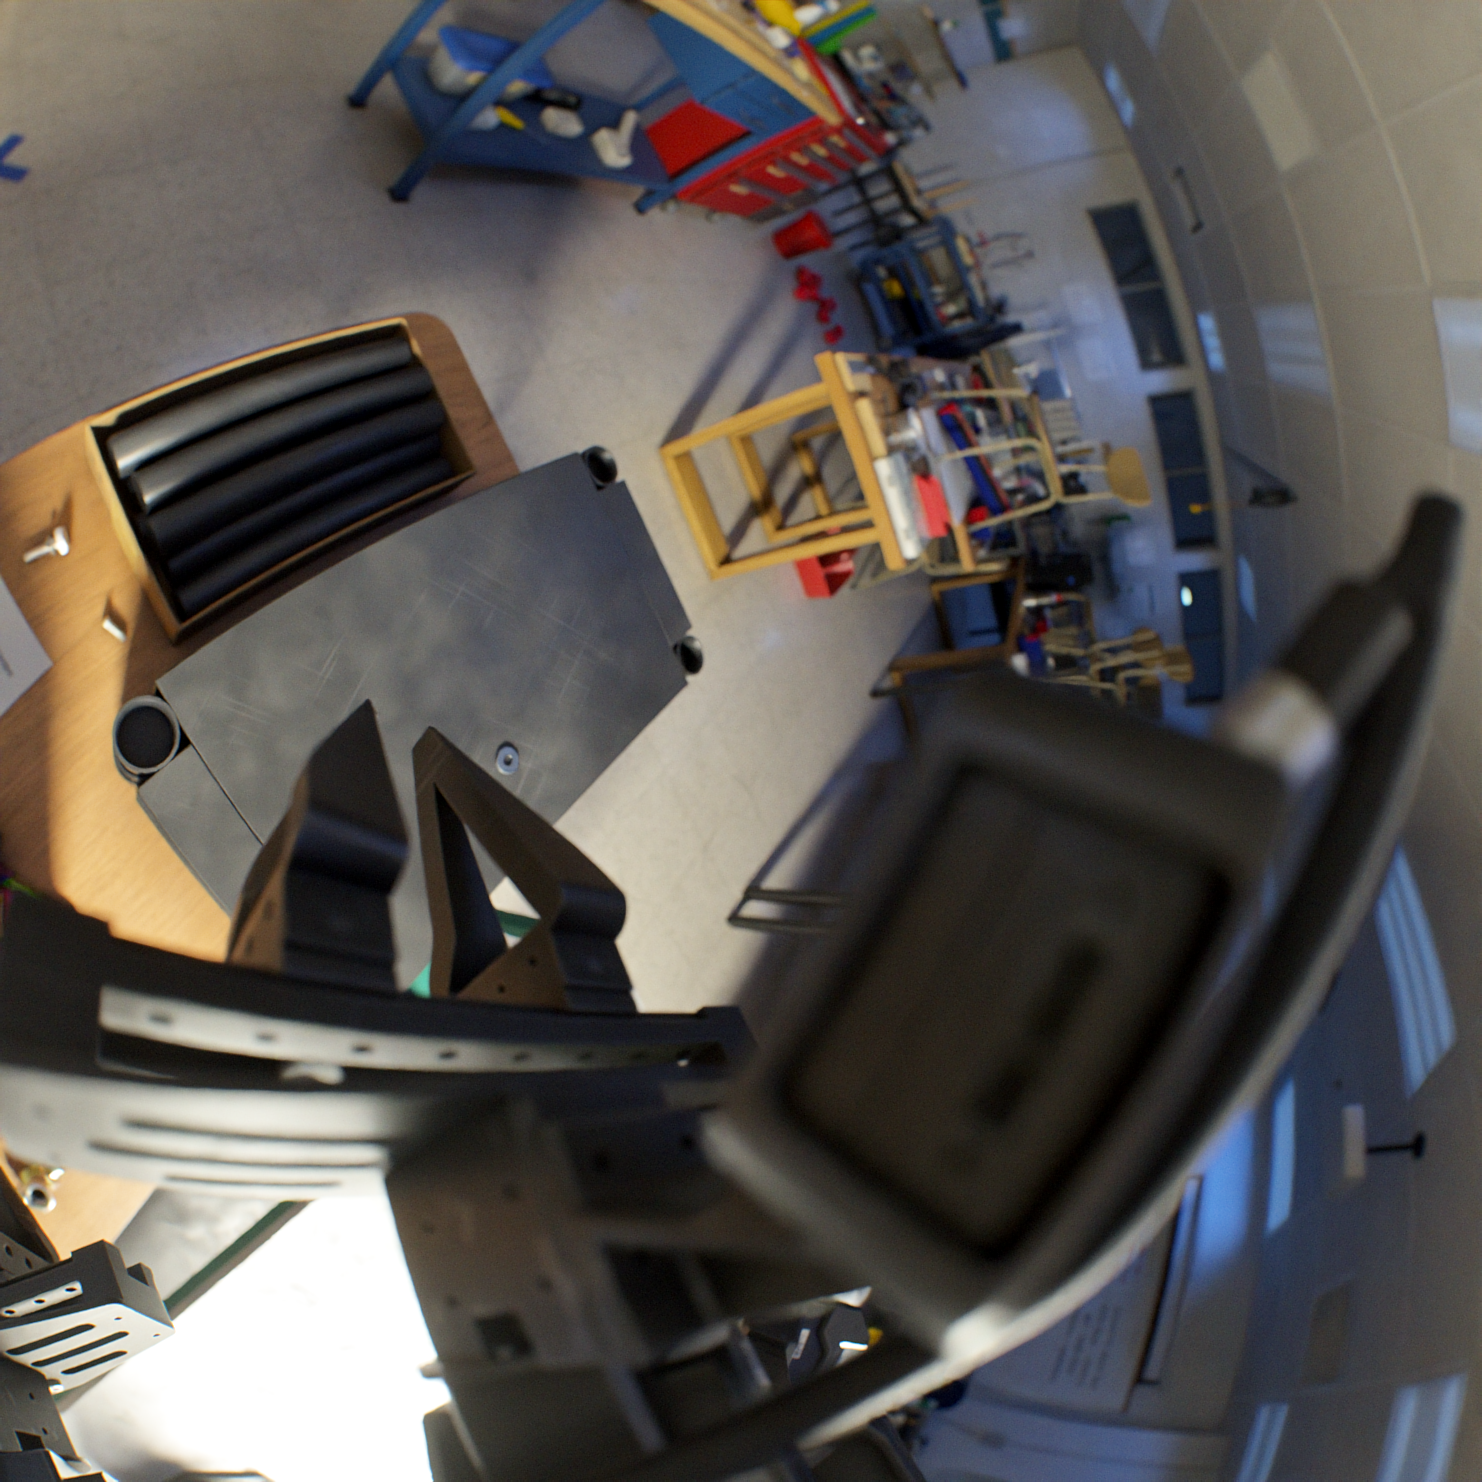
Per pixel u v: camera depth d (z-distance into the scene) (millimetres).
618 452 1738
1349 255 999
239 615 367
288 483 349
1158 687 2736
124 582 290
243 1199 608
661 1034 119
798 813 2477
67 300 485
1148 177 2908
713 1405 57
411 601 361
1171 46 1168
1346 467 1828
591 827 1611
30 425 503
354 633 329
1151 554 5421
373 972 77
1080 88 2693
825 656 2745
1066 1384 2308
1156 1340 2196
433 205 1137
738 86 1062
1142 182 3085
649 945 1758
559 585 462
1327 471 2081
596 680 491
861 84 2710
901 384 1726
